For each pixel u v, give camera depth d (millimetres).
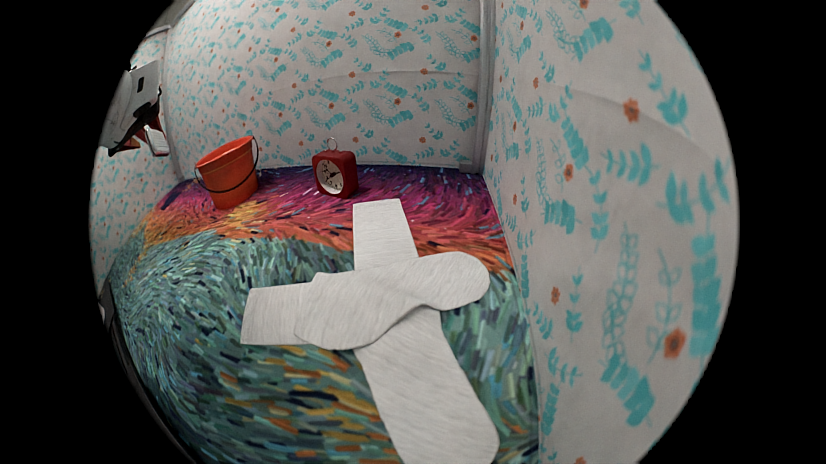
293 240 341
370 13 341
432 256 319
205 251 298
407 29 369
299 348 197
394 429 135
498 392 163
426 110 491
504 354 199
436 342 214
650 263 65
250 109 489
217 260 285
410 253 323
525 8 171
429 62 418
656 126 52
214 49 321
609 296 100
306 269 293
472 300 258
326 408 147
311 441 111
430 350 207
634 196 83
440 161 568
